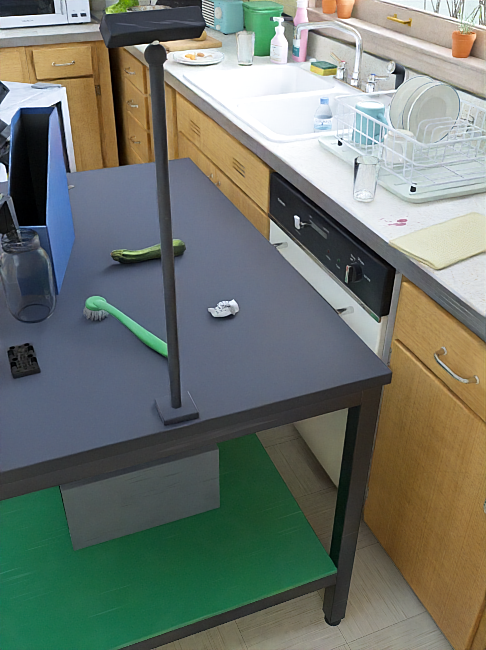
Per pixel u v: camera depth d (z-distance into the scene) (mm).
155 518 1597
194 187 1923
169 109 2672
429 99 1716
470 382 1208
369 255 1451
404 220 1454
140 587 1475
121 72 3400
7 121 2299
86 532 1536
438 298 1245
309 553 1553
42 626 1395
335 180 1646
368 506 1736
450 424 1319
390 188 1576
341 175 1674
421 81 1775
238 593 1464
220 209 1797
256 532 1602
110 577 1495
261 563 1529
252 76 2585
